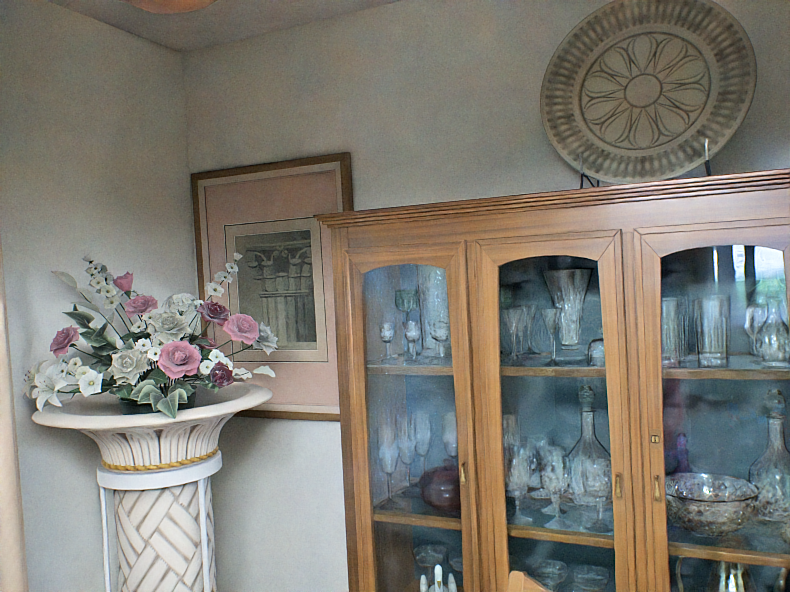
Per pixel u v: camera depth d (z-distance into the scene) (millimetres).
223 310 1854
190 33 2265
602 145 1646
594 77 1688
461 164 2023
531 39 1923
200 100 2420
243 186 2325
